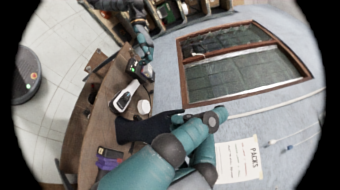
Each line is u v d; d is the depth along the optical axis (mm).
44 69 430
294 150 190
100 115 310
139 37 265
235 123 424
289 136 238
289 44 398
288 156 199
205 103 579
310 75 246
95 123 282
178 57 924
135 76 531
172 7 1236
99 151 243
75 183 411
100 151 241
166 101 691
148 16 1252
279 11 579
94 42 995
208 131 54
